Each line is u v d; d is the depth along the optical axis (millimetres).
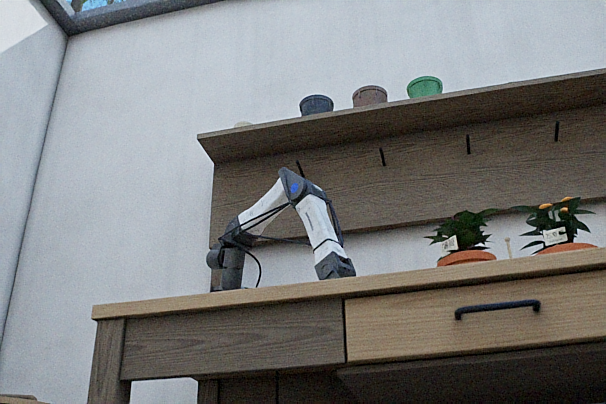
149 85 2345
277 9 2370
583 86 1729
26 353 1924
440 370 1081
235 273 1701
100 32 2566
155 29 2488
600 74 1684
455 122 1869
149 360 1165
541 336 1013
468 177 1796
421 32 2146
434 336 1057
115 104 2342
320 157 1952
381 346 1071
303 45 2249
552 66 1953
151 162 2163
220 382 1649
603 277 1032
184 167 2117
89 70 2471
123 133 2261
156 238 2008
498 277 1070
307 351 1100
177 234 1996
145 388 1773
